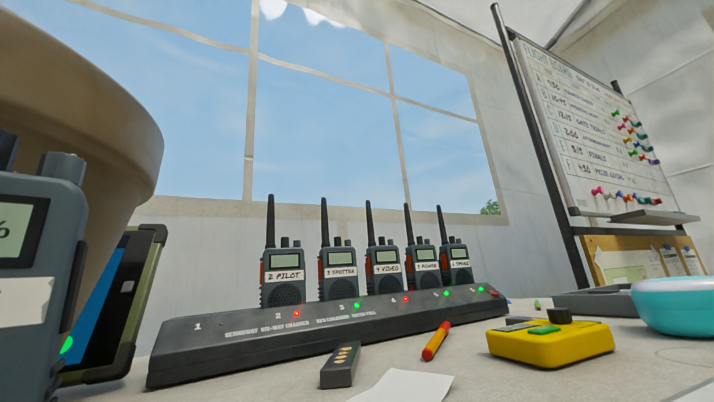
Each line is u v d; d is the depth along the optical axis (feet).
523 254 3.584
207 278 1.836
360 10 3.519
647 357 0.660
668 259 2.920
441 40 4.278
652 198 3.285
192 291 1.775
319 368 0.840
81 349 0.826
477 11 4.844
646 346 0.743
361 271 2.397
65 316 0.273
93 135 0.490
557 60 3.191
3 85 0.384
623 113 3.839
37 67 0.419
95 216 0.542
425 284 1.484
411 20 4.052
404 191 2.932
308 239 2.254
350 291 1.280
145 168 0.632
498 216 3.568
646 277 2.509
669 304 0.784
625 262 2.396
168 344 0.834
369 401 0.553
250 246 2.020
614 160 3.061
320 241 2.295
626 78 4.439
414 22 4.073
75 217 0.285
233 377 0.835
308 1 3.099
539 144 2.434
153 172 0.681
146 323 1.616
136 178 0.632
